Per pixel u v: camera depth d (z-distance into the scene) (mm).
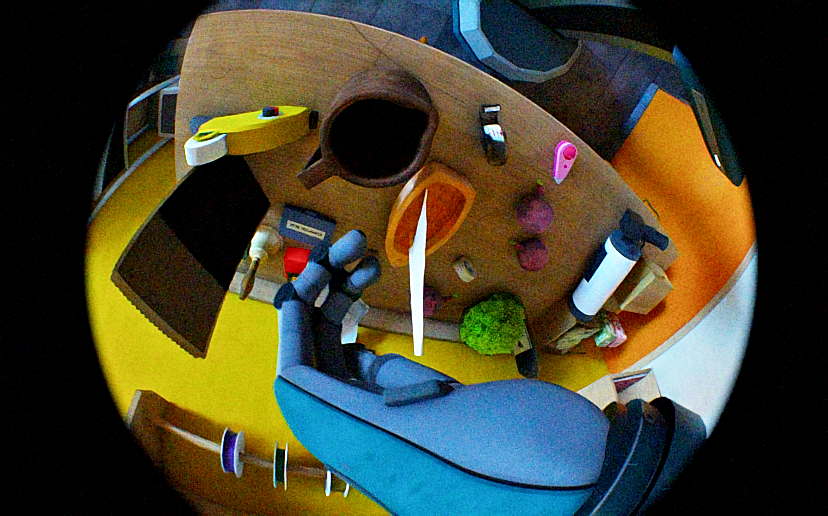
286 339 103
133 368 282
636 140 1059
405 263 532
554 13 495
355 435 53
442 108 363
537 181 430
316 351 119
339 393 65
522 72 805
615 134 1192
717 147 167
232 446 260
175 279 218
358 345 147
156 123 706
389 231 472
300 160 405
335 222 496
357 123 353
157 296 185
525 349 701
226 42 217
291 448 399
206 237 282
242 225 364
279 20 221
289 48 262
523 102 353
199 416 334
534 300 749
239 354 476
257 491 295
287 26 233
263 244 477
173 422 285
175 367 364
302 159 404
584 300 645
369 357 125
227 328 497
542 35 668
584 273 647
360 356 129
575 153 397
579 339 739
